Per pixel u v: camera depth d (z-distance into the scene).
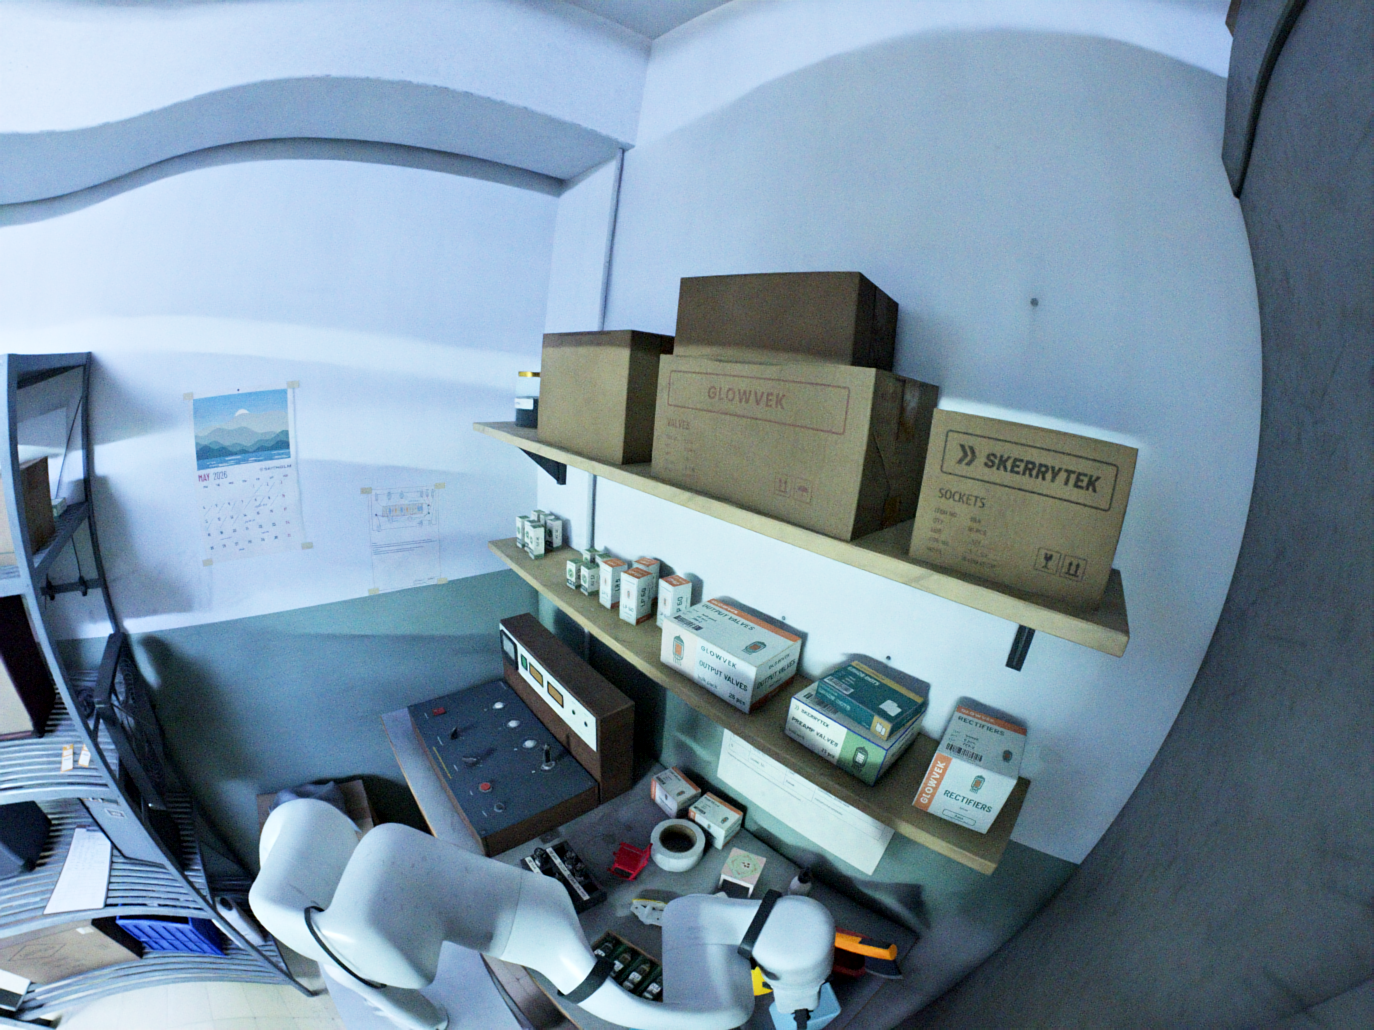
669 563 1.057
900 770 0.588
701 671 0.768
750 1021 0.482
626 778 1.040
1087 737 0.484
